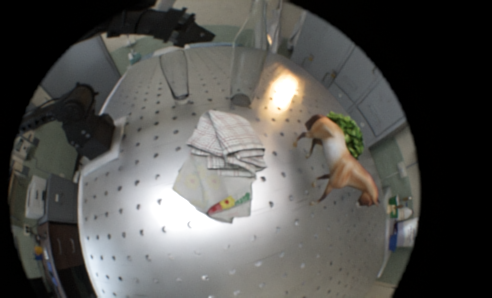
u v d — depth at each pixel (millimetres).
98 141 188
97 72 439
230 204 201
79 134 139
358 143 169
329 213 211
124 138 253
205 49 448
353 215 207
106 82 637
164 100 284
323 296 158
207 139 206
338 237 196
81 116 111
